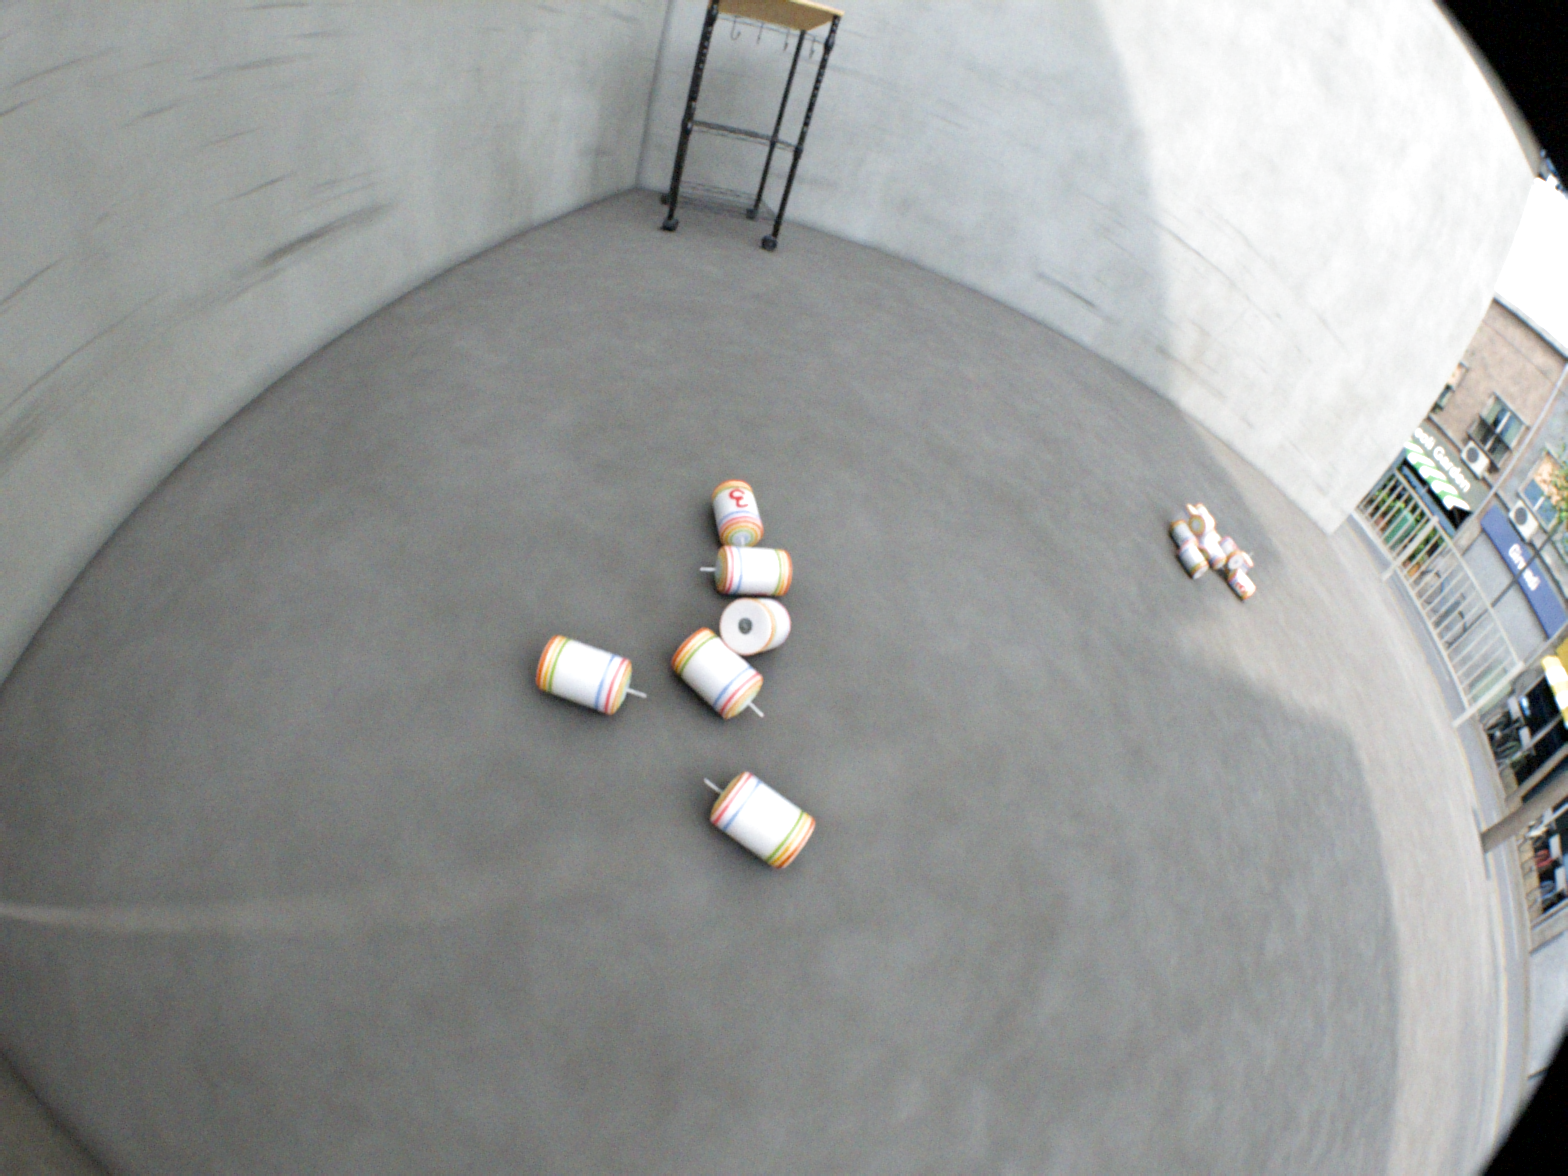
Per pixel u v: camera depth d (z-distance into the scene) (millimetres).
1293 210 954
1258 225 1122
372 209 726
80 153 175
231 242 478
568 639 468
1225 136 920
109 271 309
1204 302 1534
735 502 611
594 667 449
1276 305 1330
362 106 549
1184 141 1051
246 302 564
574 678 446
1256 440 1864
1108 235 1539
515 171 1101
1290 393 1580
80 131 155
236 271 515
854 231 1926
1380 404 1248
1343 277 988
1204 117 914
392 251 842
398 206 787
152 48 162
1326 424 1554
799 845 388
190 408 541
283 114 422
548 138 1153
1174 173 1184
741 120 1647
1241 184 1037
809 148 1687
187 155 322
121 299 347
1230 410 1835
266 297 599
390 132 648
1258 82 621
